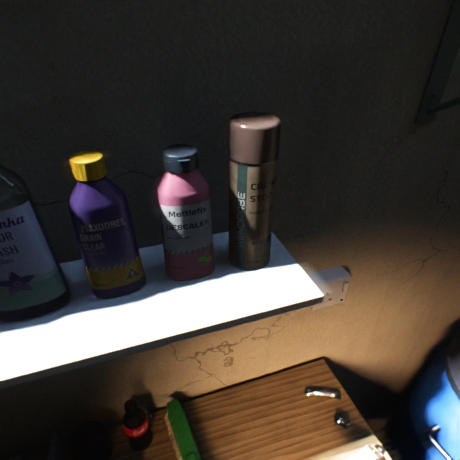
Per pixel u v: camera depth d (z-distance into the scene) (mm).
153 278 553
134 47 440
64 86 439
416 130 668
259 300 517
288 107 555
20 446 826
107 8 409
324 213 714
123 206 448
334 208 716
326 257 796
